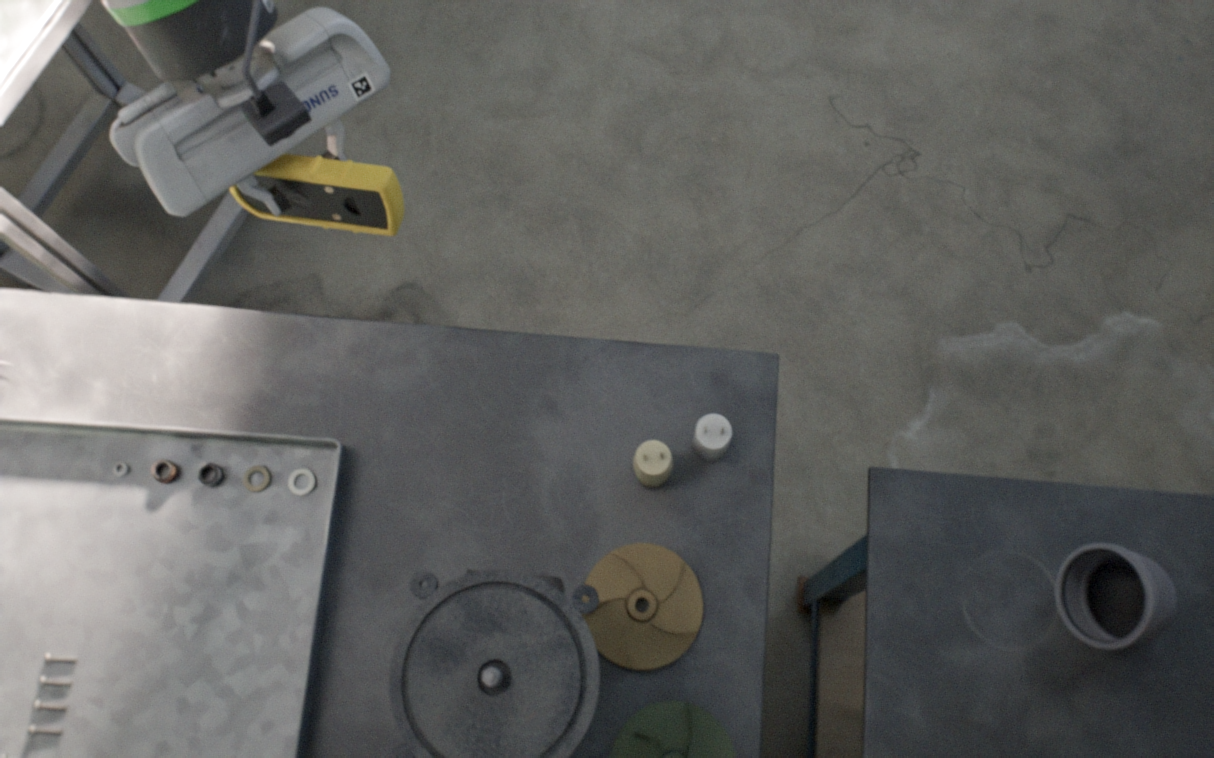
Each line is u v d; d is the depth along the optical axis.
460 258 2.280
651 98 2.386
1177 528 1.327
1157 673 1.278
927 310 2.240
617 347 1.356
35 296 1.381
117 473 1.304
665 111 2.376
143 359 1.356
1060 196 2.312
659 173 2.333
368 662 1.249
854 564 1.590
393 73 2.408
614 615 1.256
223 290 2.262
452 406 1.336
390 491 1.306
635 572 1.270
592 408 1.334
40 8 1.493
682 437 1.323
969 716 1.265
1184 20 2.434
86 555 1.282
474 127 2.368
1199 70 2.397
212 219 2.161
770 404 1.334
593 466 1.313
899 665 1.282
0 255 2.150
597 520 1.294
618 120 2.371
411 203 2.317
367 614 1.265
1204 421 2.169
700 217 2.303
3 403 1.340
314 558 1.280
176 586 1.271
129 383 1.347
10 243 1.659
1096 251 2.275
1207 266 2.264
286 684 1.239
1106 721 1.263
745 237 2.289
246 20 0.946
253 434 1.292
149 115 0.975
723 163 2.339
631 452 1.318
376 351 1.357
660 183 2.327
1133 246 2.278
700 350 1.355
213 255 2.148
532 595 1.056
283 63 0.996
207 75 1.876
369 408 1.336
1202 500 1.336
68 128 2.221
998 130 2.358
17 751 1.220
